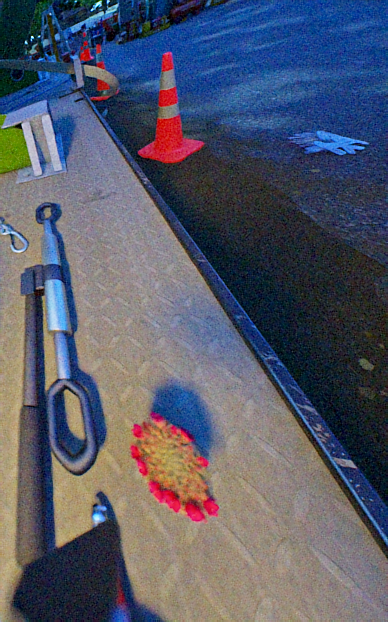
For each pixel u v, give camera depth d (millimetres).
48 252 466
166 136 1961
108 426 270
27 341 357
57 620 57
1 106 2245
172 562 194
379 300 870
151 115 2793
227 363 273
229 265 1165
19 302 448
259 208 1337
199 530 200
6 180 899
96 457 238
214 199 1506
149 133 2482
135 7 7299
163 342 312
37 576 67
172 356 297
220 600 175
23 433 273
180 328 317
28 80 2521
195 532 200
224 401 251
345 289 930
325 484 194
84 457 238
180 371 283
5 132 819
